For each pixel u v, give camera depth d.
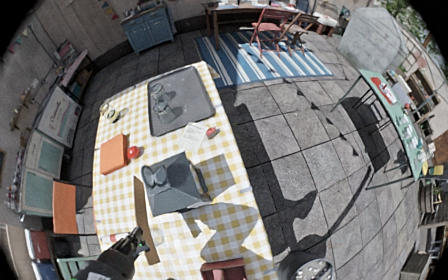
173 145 0.569
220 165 0.529
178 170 0.307
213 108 0.623
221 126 0.587
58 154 1.120
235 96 1.576
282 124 1.419
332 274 0.602
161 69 1.887
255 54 1.891
